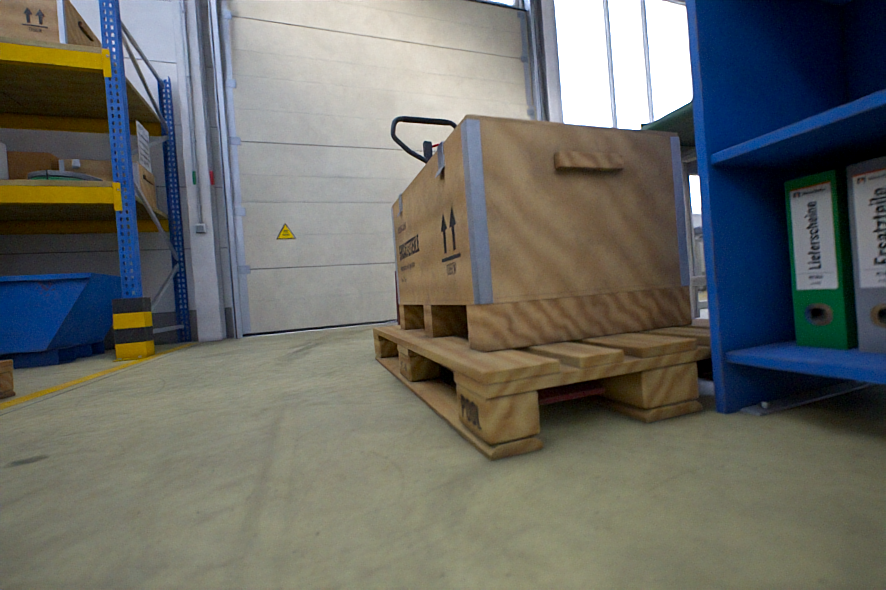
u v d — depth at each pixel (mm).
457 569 378
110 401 1278
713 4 745
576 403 871
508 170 825
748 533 397
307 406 1024
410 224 1282
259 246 3755
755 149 659
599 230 902
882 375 531
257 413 994
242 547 439
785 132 616
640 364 716
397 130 4291
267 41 3913
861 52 858
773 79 800
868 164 627
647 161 956
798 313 733
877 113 539
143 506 552
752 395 757
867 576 331
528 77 4928
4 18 2552
